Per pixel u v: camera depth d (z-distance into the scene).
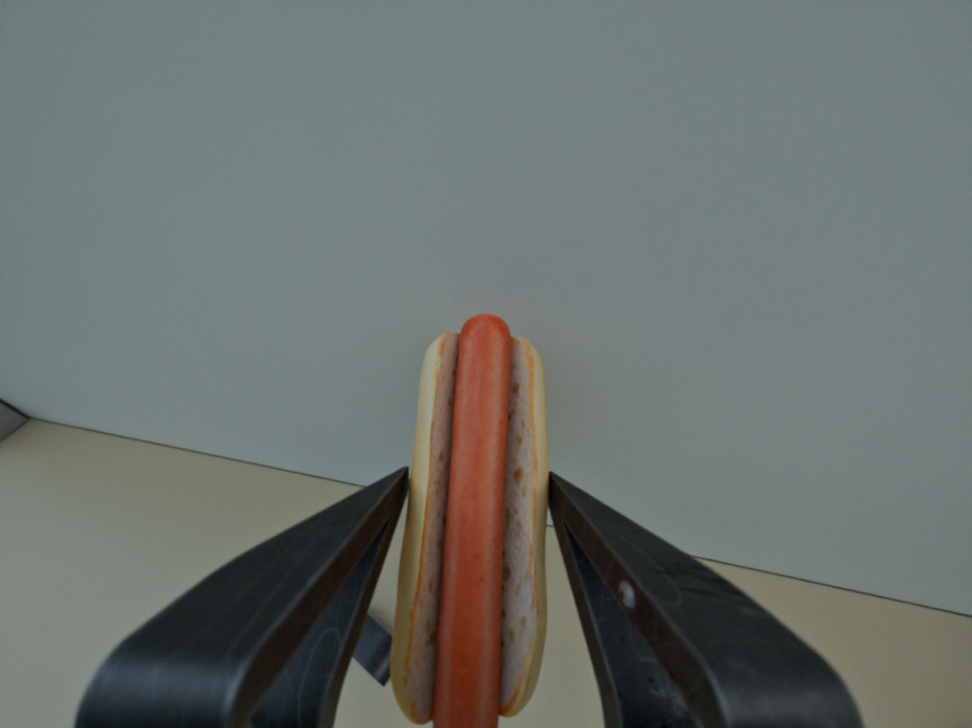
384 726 0.206
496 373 0.110
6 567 0.240
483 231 0.114
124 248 0.147
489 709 0.088
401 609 0.098
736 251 0.106
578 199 0.102
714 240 0.104
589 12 0.075
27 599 0.229
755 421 0.159
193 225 0.132
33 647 0.214
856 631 0.266
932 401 0.134
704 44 0.075
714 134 0.086
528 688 0.093
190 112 0.103
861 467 0.170
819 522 0.216
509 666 0.098
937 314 0.110
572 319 0.134
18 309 0.194
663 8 0.073
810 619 0.268
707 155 0.090
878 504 0.191
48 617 0.224
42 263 0.163
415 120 0.095
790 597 0.277
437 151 0.099
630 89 0.083
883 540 0.218
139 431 0.297
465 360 0.112
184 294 0.162
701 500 0.221
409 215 0.115
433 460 0.109
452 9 0.078
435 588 0.106
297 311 0.157
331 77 0.091
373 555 0.094
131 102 0.104
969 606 0.269
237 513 0.278
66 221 0.142
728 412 0.158
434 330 0.151
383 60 0.087
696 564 0.070
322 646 0.077
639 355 0.142
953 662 0.259
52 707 0.198
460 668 0.089
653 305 0.124
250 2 0.083
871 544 0.225
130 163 0.118
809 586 0.285
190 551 0.257
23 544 0.250
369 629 0.221
